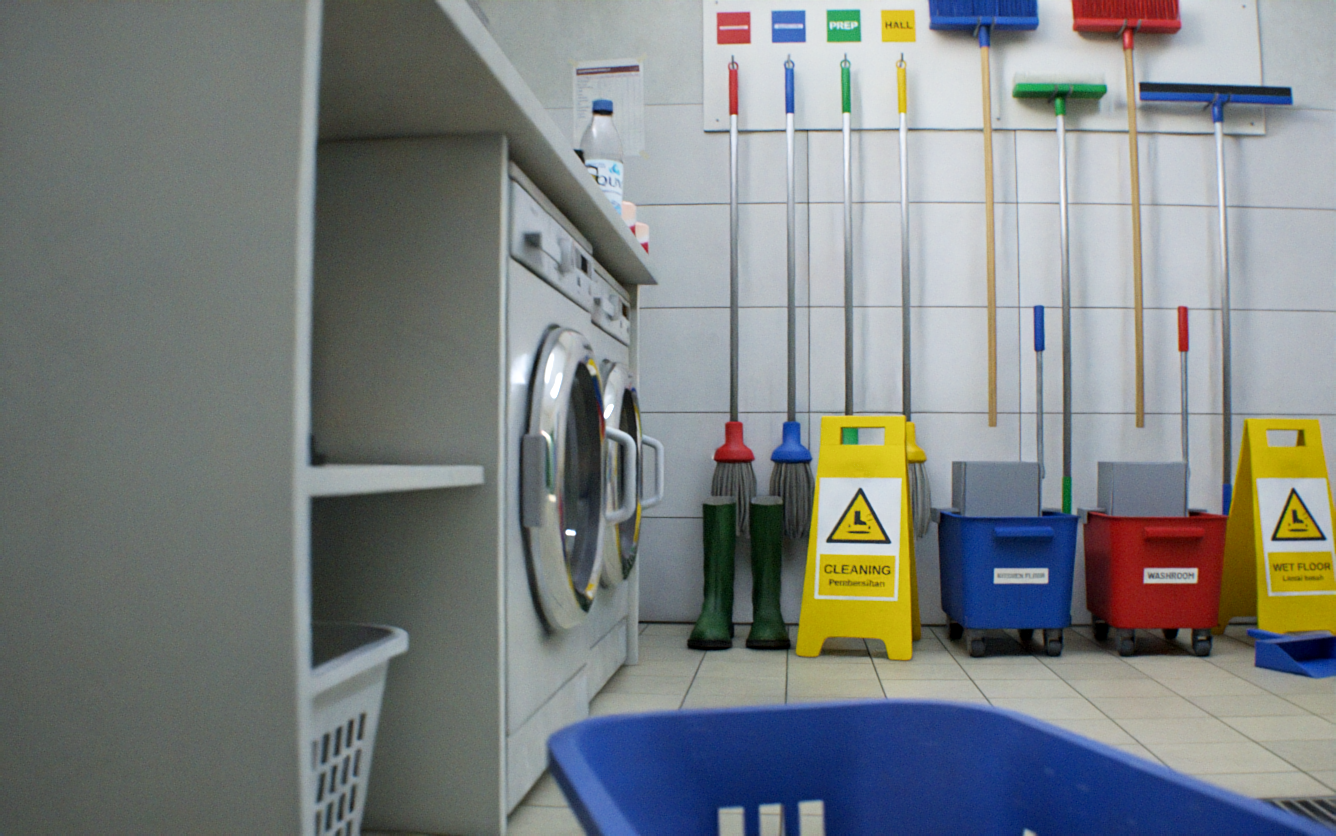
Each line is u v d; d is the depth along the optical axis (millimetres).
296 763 834
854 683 2464
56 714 858
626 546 2448
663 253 3390
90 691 854
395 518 1446
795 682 2482
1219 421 3206
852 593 2809
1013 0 3182
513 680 1499
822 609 2819
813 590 2838
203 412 843
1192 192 3216
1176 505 2884
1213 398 3208
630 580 2694
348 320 1454
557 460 1565
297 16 837
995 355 3208
